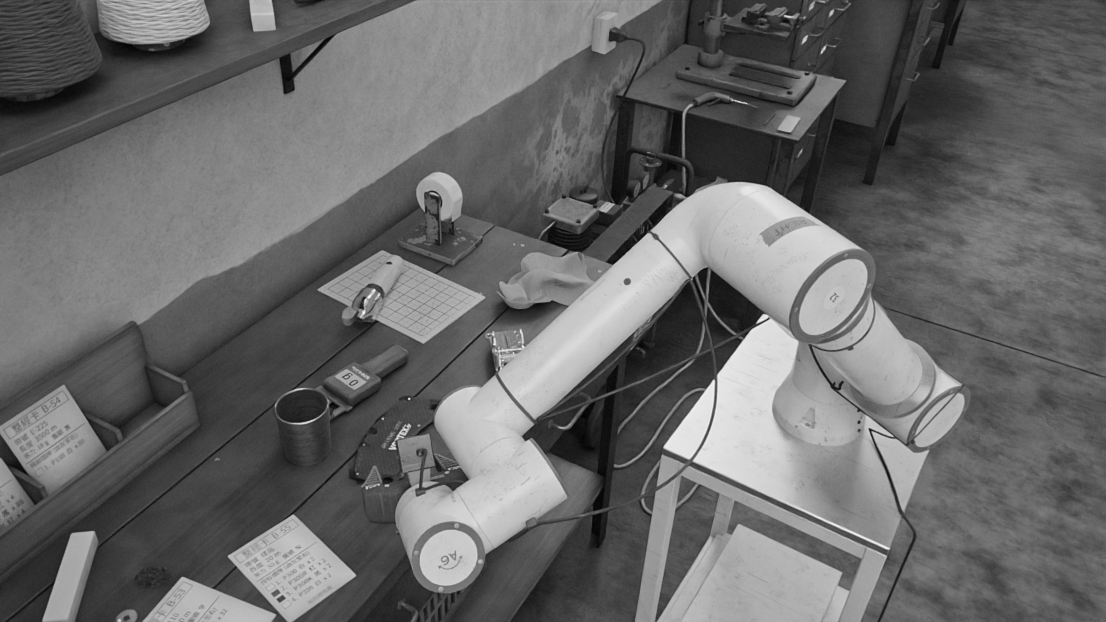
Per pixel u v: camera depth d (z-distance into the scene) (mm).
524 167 2429
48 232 1225
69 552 1182
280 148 1574
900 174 4007
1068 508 2423
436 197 1781
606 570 2198
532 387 1049
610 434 2019
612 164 2991
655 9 2888
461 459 1042
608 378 1986
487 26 2039
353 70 1679
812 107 2756
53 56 962
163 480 1323
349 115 1711
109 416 1362
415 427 1425
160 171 1360
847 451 1411
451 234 1883
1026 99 4795
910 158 4144
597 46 2544
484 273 1800
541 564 1938
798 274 919
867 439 1435
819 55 3376
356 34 1654
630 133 2851
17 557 1177
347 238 1831
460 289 1747
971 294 3249
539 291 1722
